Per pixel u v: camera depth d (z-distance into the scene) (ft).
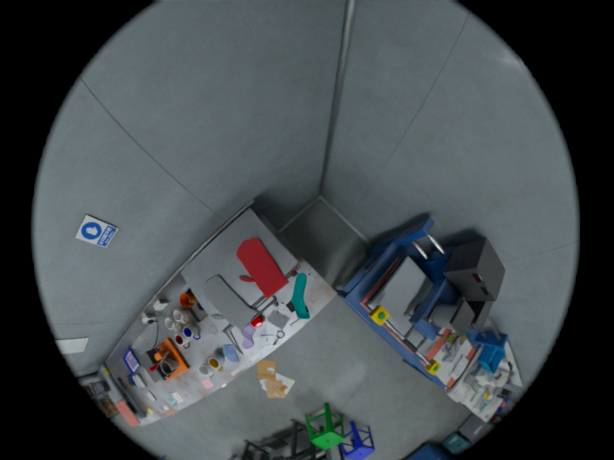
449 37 0.582
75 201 0.628
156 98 0.848
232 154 2.189
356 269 5.932
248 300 2.179
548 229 0.719
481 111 0.989
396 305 2.621
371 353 4.957
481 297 1.631
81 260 0.895
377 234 5.343
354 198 4.977
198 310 3.036
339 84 2.341
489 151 1.222
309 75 1.864
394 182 3.242
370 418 3.893
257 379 4.606
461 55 0.666
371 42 1.317
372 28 1.101
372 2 0.712
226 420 3.735
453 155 1.769
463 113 1.221
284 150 3.017
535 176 0.726
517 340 1.579
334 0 0.784
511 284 1.676
